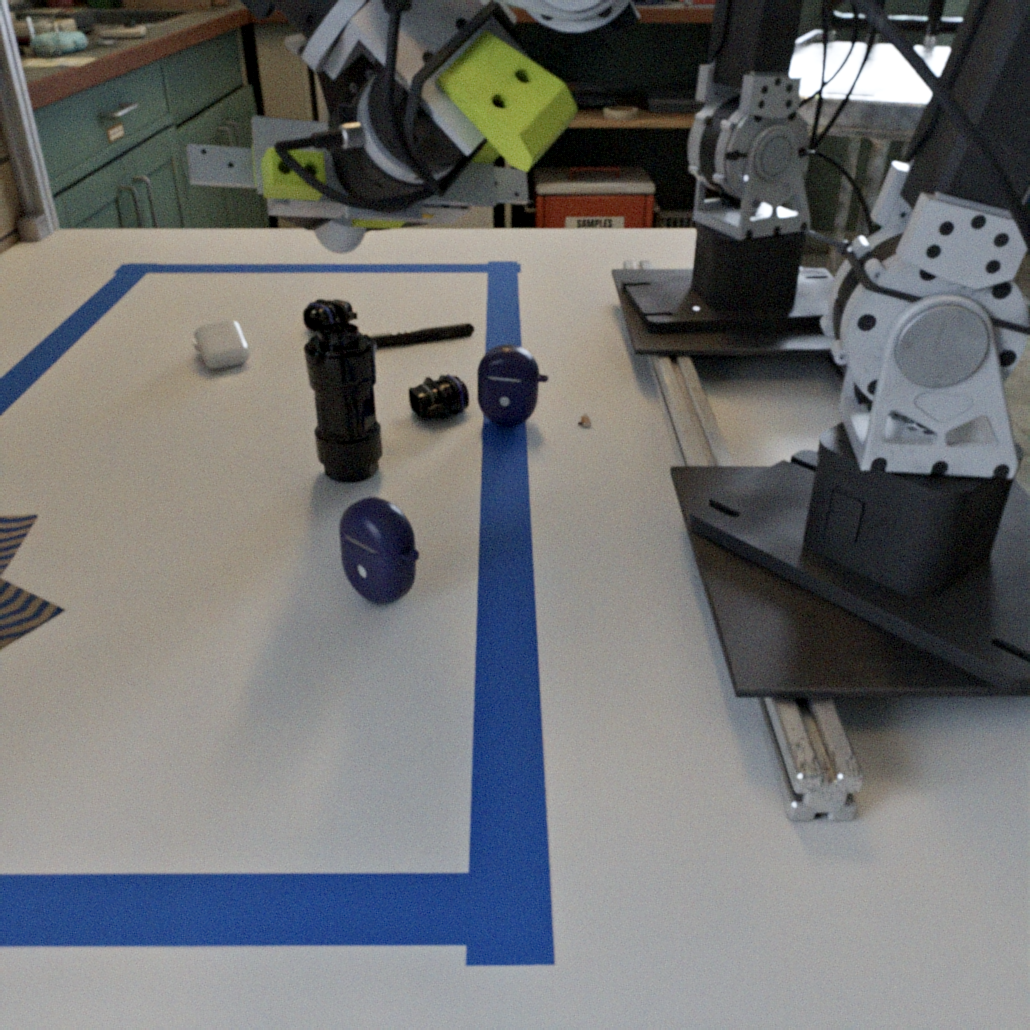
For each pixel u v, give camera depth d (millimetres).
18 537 660
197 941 402
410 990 384
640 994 383
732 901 419
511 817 458
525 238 1276
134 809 462
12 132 1222
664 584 617
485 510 693
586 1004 379
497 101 445
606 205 3347
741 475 662
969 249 446
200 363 920
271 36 2965
